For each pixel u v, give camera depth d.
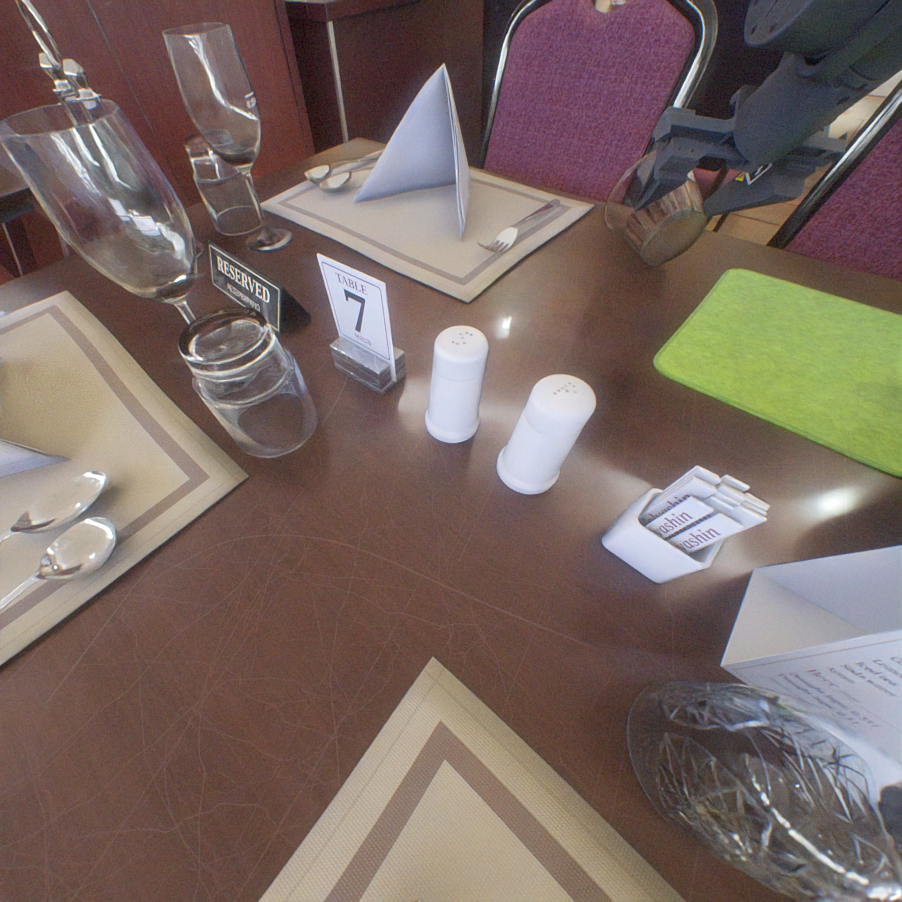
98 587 0.230
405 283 0.409
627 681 0.193
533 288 0.392
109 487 0.273
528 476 0.239
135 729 0.192
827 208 0.551
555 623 0.210
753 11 0.216
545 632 0.208
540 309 0.371
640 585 0.219
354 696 0.195
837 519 0.235
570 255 0.424
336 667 0.203
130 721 0.194
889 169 0.496
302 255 0.454
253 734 0.188
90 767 0.184
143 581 0.235
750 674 0.184
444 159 0.495
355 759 0.180
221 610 0.223
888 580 0.163
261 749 0.185
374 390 0.317
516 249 0.429
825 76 0.217
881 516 0.235
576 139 0.682
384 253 0.440
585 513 0.246
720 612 0.209
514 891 0.152
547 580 0.223
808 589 0.203
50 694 0.203
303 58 1.149
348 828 0.164
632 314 0.359
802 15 0.192
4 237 0.809
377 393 0.317
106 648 0.214
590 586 0.220
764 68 0.882
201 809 0.173
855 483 0.249
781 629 0.202
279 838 0.166
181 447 0.290
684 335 0.336
